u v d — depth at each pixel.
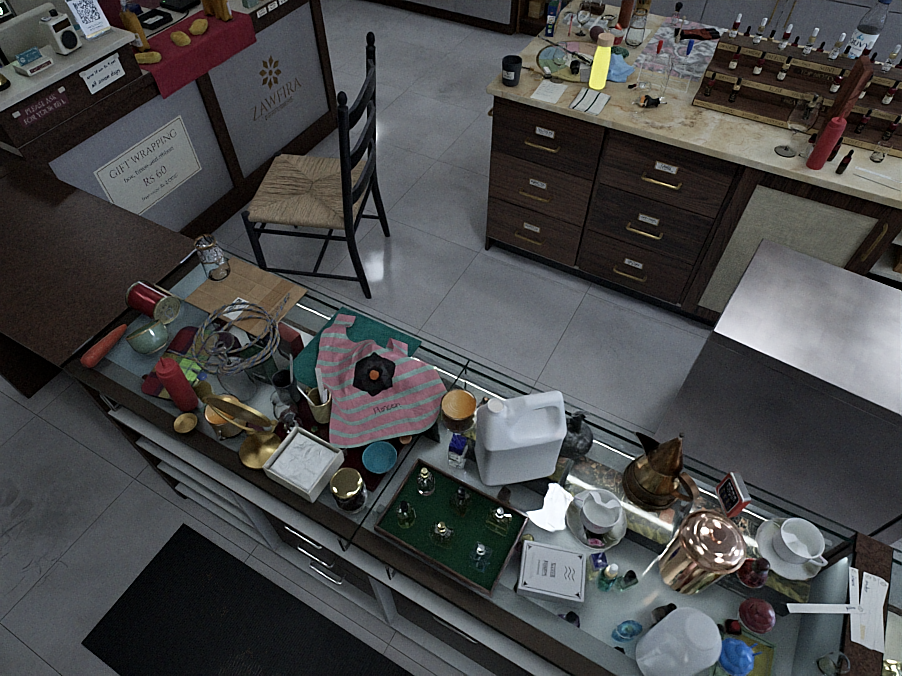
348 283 2.963
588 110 2.236
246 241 3.167
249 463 1.394
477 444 1.338
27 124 2.138
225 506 1.946
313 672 1.891
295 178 2.732
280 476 1.328
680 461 1.212
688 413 1.956
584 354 2.667
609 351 2.675
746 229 2.252
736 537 1.083
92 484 2.309
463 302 2.873
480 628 1.372
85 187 2.457
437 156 3.620
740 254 2.341
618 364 2.630
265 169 3.345
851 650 1.142
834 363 1.584
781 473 1.883
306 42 3.267
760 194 2.129
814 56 2.137
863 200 1.960
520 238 2.882
